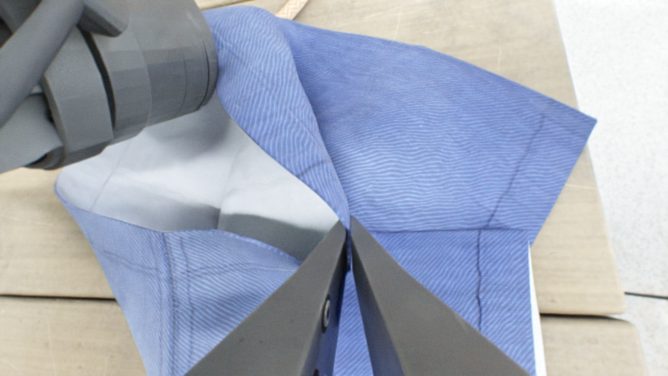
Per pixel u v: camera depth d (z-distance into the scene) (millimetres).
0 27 79
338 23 201
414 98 155
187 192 191
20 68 52
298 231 145
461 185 144
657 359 724
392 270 72
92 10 72
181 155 199
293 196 145
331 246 86
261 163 155
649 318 747
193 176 193
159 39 108
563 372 128
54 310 191
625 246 796
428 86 161
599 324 130
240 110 121
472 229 143
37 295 214
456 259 139
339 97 174
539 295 137
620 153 856
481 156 148
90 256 196
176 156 200
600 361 126
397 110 149
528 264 135
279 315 58
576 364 127
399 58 177
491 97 159
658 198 808
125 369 171
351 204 141
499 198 145
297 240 145
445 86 161
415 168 141
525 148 150
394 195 141
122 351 174
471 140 150
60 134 87
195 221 184
